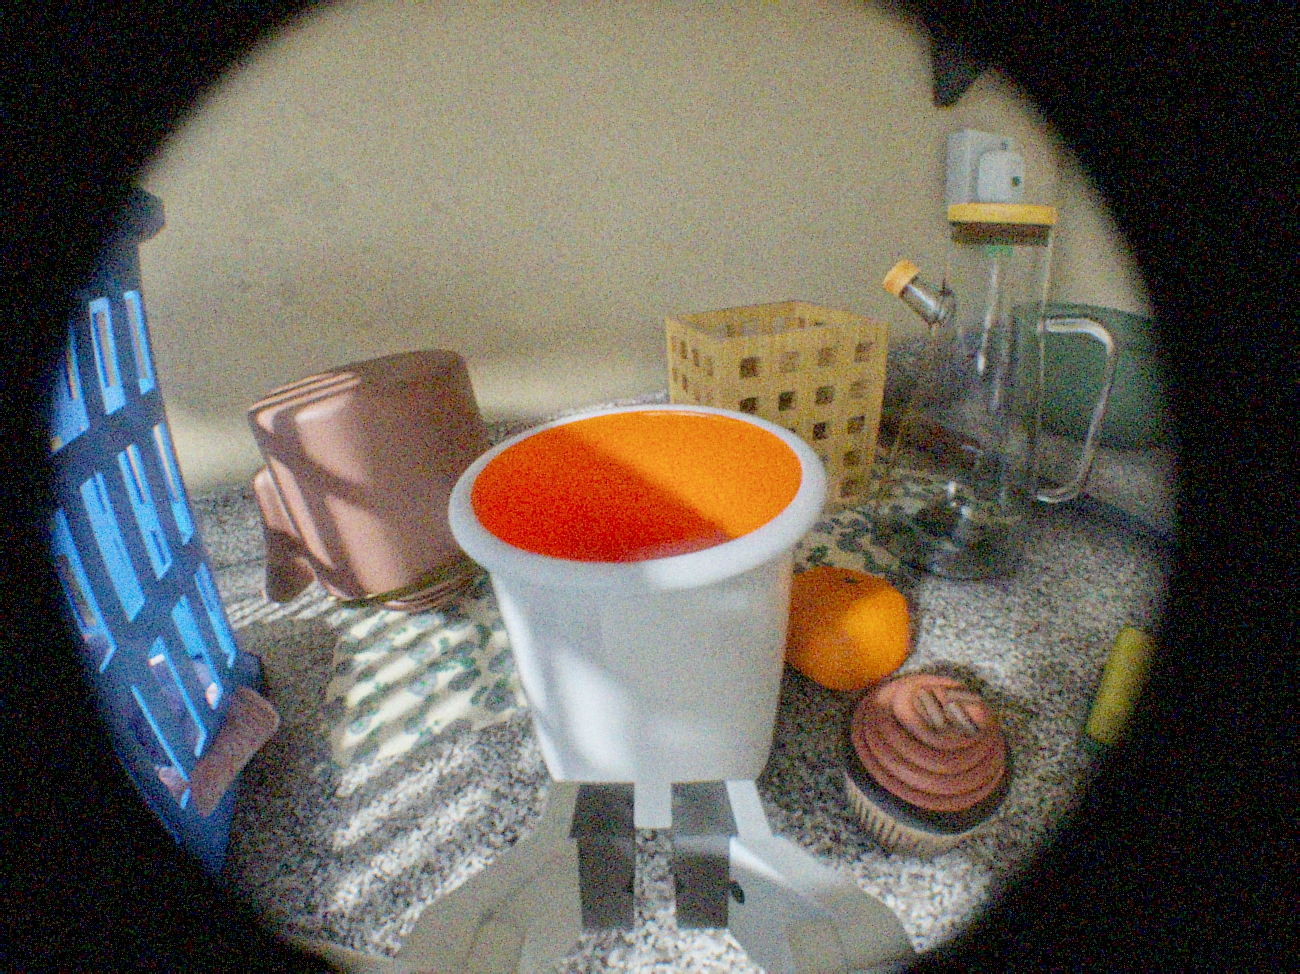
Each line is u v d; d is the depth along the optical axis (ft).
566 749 0.566
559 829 0.232
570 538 0.775
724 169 1.385
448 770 0.727
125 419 0.561
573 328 1.433
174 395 1.147
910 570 1.022
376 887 0.570
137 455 0.586
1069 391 1.431
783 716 0.756
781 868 0.196
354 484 0.786
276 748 0.772
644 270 1.433
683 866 0.225
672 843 0.265
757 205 1.461
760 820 0.232
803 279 1.614
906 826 0.485
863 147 1.489
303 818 0.658
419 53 1.037
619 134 1.259
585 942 0.506
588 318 1.436
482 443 0.967
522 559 0.411
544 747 0.628
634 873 0.243
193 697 0.627
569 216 1.307
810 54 1.315
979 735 0.486
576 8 1.096
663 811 0.571
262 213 1.066
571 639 0.456
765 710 0.566
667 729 0.496
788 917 0.185
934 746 0.491
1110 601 0.843
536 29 1.092
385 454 0.788
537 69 1.133
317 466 0.766
